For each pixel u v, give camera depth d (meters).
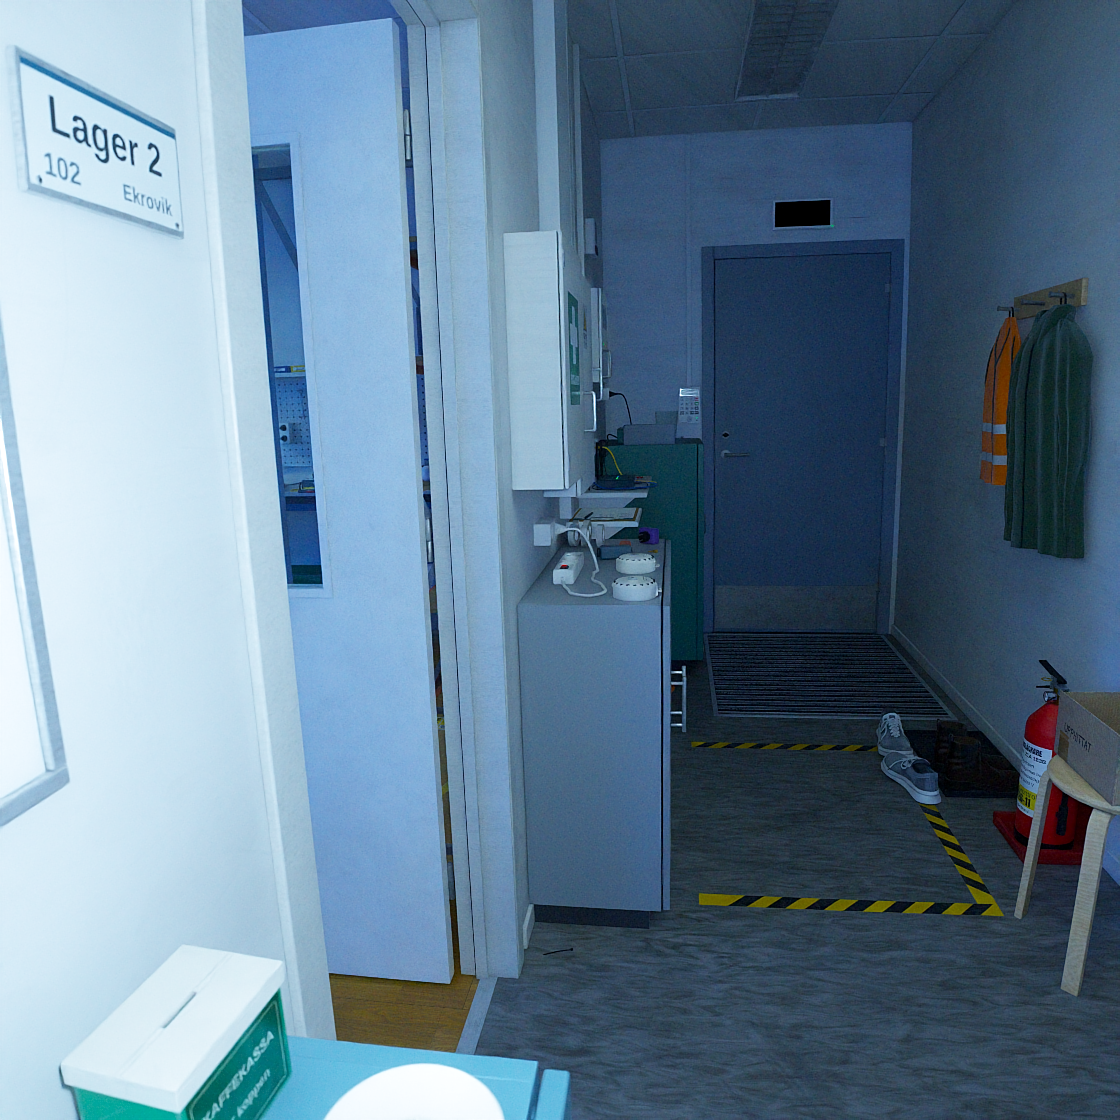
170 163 0.567
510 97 1.825
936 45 3.033
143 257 0.549
